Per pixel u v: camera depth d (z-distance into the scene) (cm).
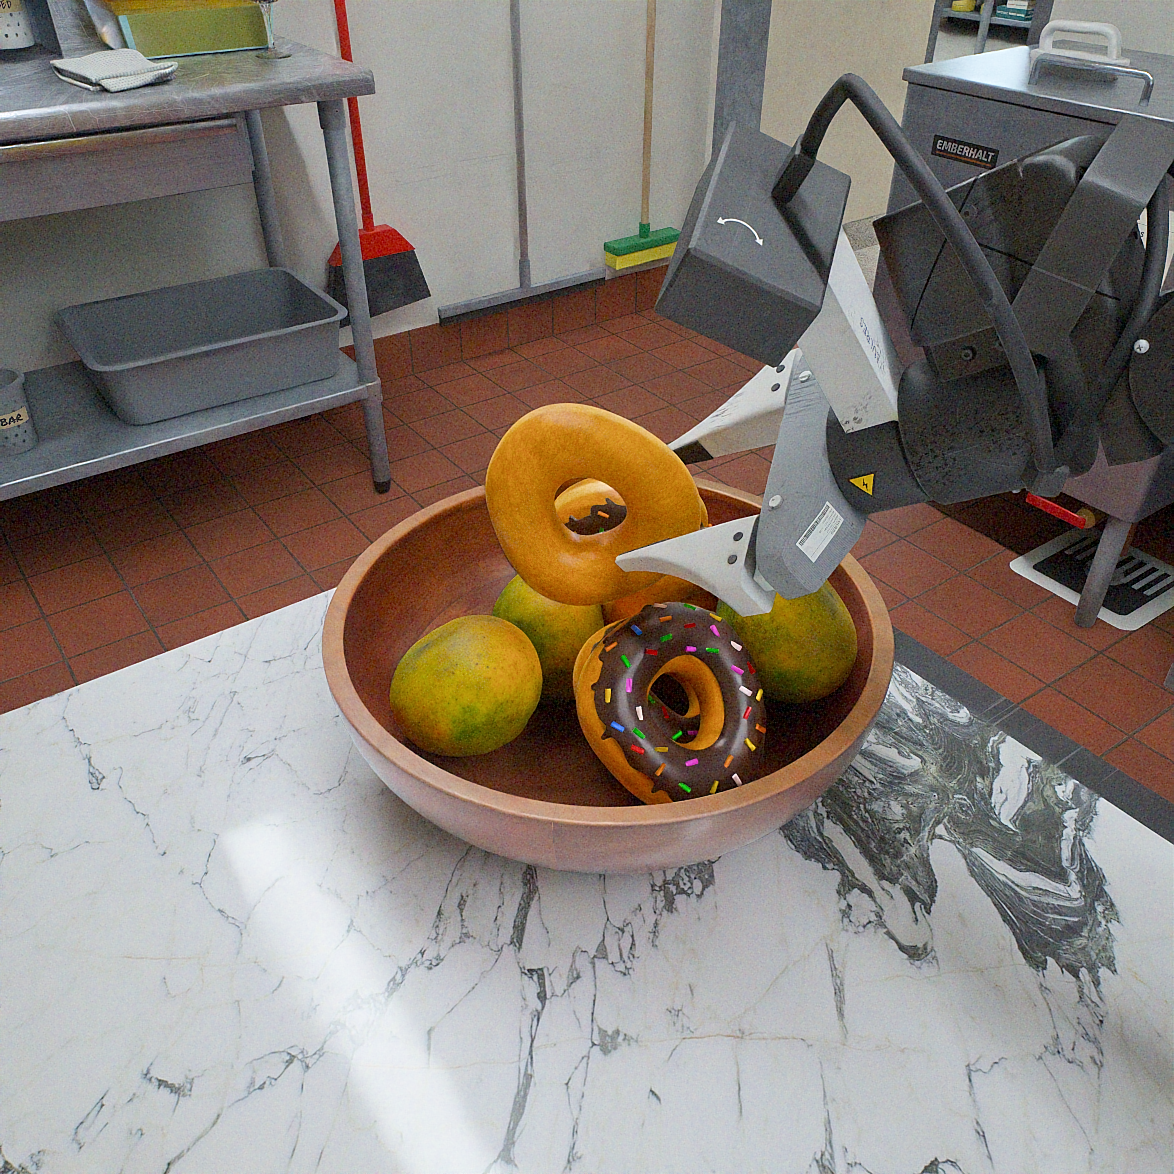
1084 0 216.8
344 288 266.3
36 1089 44.6
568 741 59.8
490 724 51.2
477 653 51.0
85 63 180.4
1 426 197.6
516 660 51.9
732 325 33.9
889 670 52.0
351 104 246.5
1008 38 737.6
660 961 49.5
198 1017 47.2
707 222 32.5
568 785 56.2
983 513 238.2
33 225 224.7
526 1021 47.0
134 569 219.7
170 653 67.6
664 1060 45.6
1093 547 226.3
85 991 48.3
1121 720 183.8
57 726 62.2
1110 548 193.6
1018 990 48.4
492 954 49.8
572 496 59.5
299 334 219.3
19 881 53.2
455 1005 47.7
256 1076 45.0
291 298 245.8
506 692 51.0
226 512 237.8
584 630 57.2
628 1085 44.7
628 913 51.6
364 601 58.7
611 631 51.1
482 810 45.0
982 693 65.2
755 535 42.1
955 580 217.3
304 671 66.2
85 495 243.4
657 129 306.5
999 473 37.0
